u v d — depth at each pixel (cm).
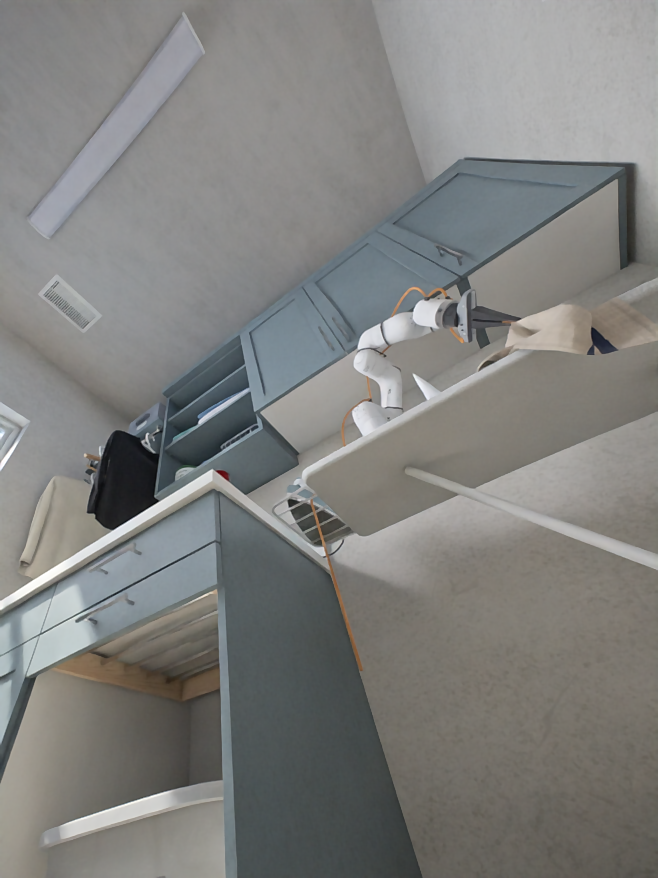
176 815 59.7
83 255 222.4
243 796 50.4
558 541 90.6
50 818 81.7
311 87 183.5
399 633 99.4
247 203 211.5
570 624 81.4
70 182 194.7
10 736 84.3
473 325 95.4
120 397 289.1
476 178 150.7
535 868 68.2
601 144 110.5
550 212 112.3
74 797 86.5
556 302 128.8
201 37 170.9
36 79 175.7
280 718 64.3
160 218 213.0
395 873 68.6
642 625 75.9
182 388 225.6
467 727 81.8
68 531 188.6
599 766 69.8
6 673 97.9
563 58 107.0
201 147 194.1
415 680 91.6
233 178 203.5
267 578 86.4
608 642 77.1
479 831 73.7
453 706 84.9
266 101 185.2
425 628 96.5
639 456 91.5
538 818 70.6
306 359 149.5
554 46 107.5
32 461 206.2
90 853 65.6
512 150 140.5
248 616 72.4
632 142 103.2
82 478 229.3
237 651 64.3
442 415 79.9
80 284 232.8
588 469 95.7
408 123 194.2
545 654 81.0
